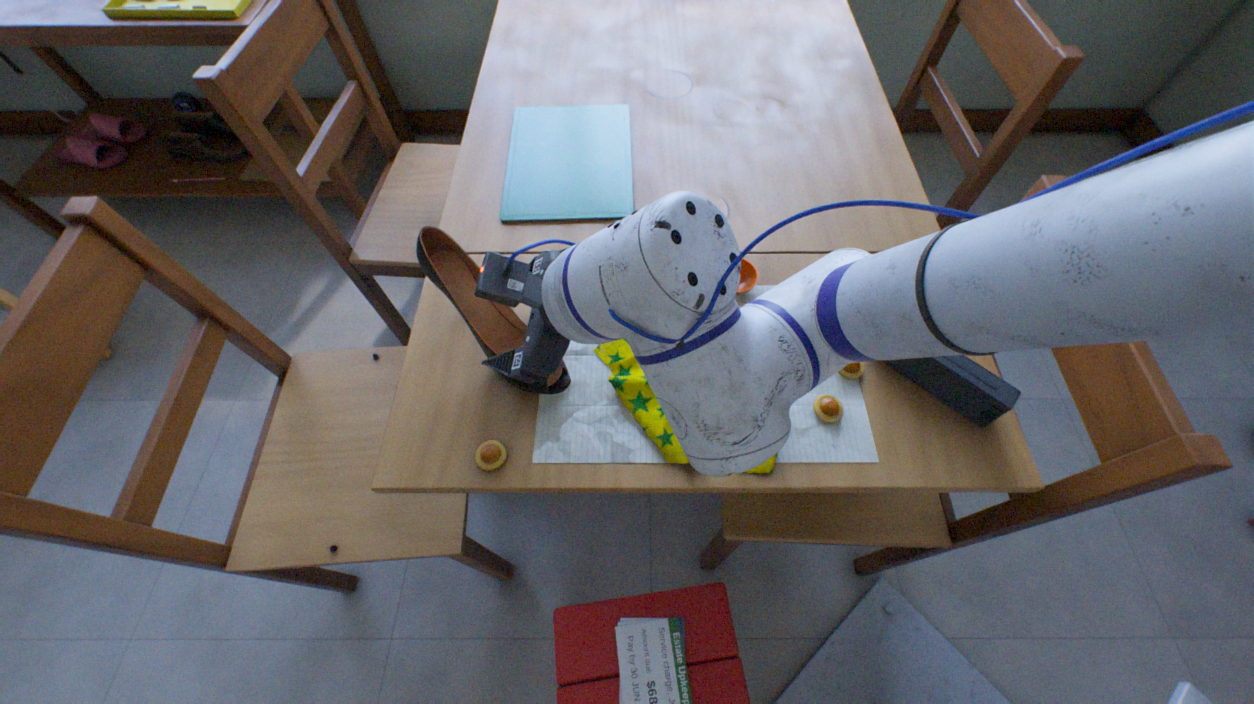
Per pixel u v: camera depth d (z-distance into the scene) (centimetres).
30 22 113.8
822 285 42.9
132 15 114.5
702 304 38.1
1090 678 112.8
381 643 116.4
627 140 90.7
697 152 89.9
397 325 141.4
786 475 60.7
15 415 56.6
